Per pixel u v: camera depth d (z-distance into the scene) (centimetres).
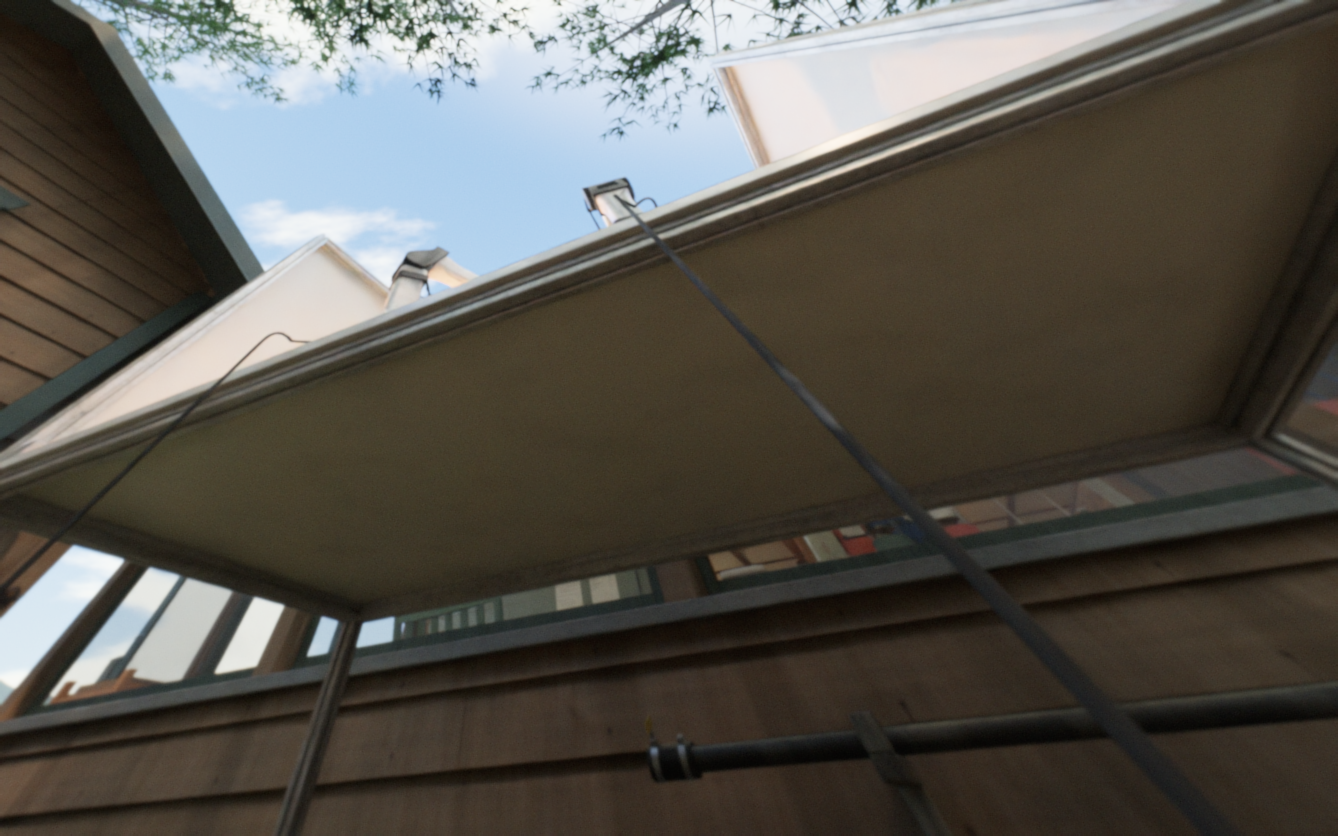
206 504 60.5
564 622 105.8
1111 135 32.0
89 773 125.0
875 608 86.1
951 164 33.0
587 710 91.1
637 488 61.7
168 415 46.4
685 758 72.4
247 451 53.0
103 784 120.3
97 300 177.0
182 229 229.4
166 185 230.2
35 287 161.5
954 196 34.7
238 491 58.6
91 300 175.1
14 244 163.9
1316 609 65.9
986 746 62.1
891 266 38.8
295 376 40.6
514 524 67.3
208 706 127.6
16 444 61.4
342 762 101.1
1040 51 50.4
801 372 47.4
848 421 53.3
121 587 202.1
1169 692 64.7
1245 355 47.9
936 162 29.6
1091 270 39.9
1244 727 60.3
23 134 190.9
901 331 44.0
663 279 38.9
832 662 82.4
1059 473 58.0
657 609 100.0
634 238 35.0
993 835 60.8
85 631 185.5
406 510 63.4
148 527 64.0
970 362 47.3
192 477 56.1
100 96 237.0
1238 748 59.2
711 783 75.7
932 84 66.1
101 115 231.9
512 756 89.5
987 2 49.6
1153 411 54.2
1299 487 80.4
